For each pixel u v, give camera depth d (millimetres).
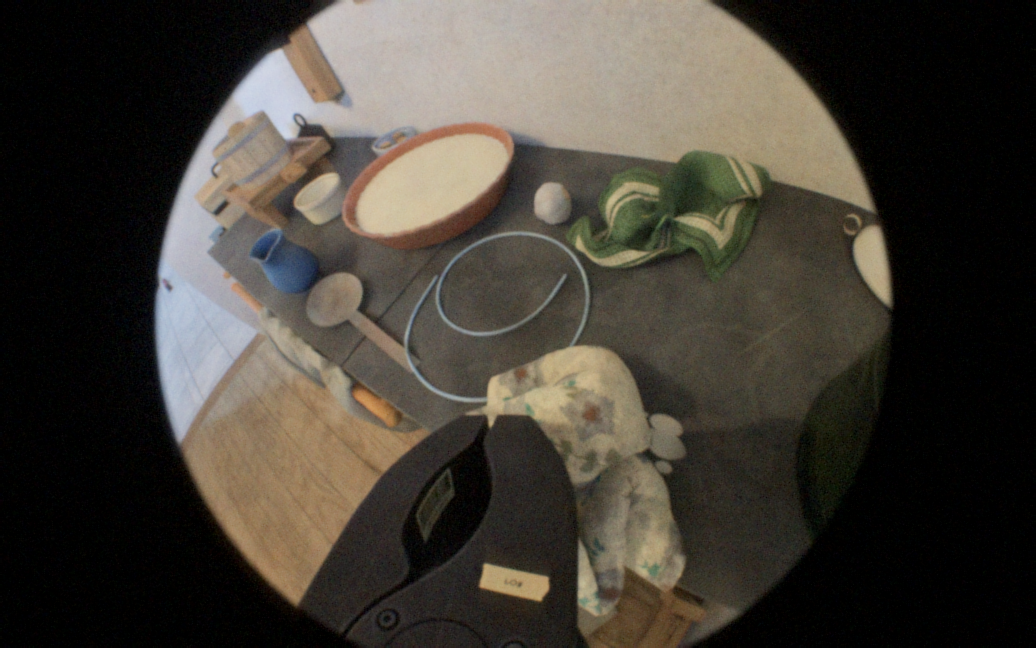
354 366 365
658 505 210
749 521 204
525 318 345
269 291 495
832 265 291
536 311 342
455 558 72
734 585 184
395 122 666
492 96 497
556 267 374
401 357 350
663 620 670
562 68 404
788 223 331
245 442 1364
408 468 103
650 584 793
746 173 317
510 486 93
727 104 335
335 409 1348
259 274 534
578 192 438
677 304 312
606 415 217
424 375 336
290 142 655
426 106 584
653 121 402
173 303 2370
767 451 225
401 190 484
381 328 387
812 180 343
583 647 60
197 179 1178
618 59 359
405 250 459
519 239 414
